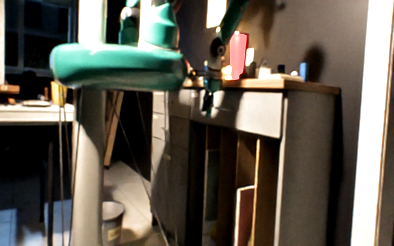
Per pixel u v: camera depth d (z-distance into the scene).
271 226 1.203
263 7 1.583
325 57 1.261
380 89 1.051
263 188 1.151
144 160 3.054
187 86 1.509
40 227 1.834
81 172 0.934
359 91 1.133
